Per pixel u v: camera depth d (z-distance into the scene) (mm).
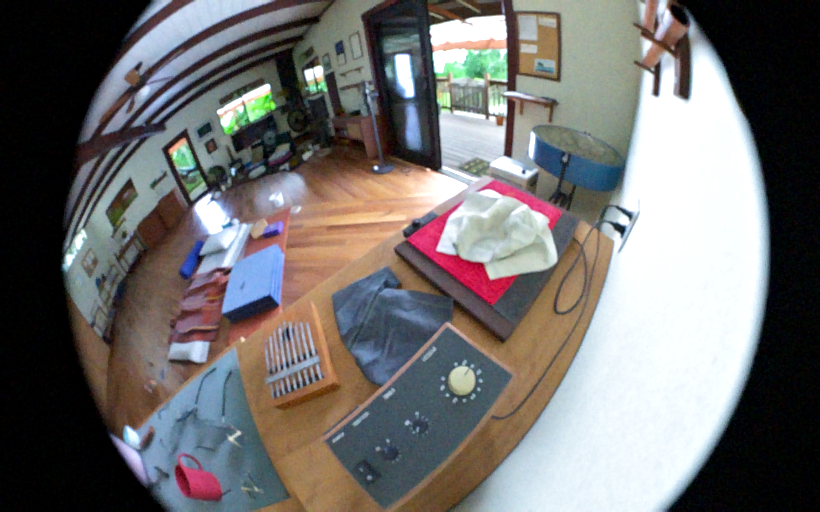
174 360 1020
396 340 358
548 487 77
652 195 213
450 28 2978
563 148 1035
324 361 309
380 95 2555
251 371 320
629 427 56
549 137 1063
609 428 75
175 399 246
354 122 2814
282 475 204
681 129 96
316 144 4546
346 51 2426
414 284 442
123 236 2024
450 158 2858
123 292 1882
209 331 1264
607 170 699
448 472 201
